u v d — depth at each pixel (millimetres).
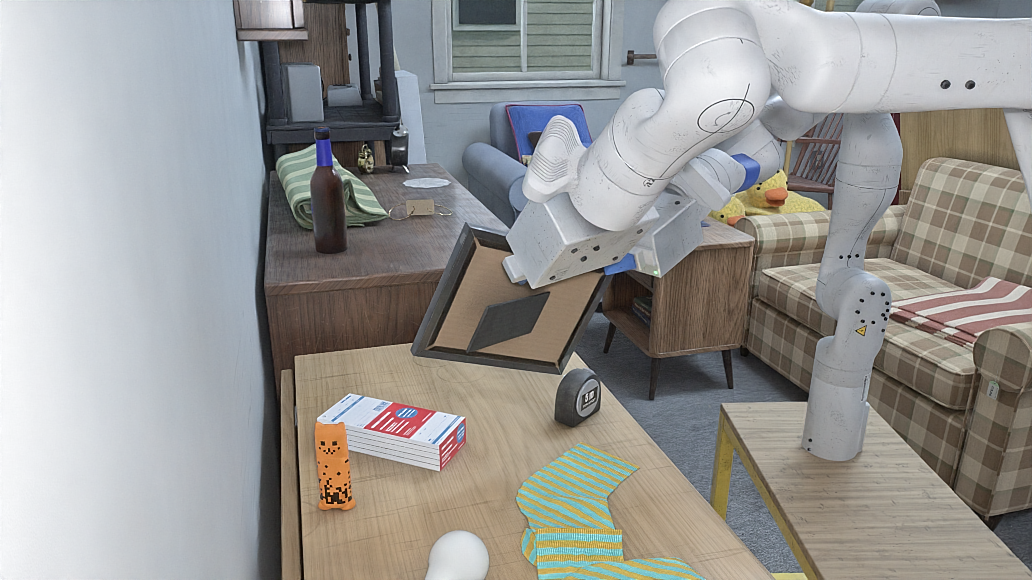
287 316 1283
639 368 2931
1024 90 534
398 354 1259
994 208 2538
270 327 1281
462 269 809
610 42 4132
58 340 254
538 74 4188
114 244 342
